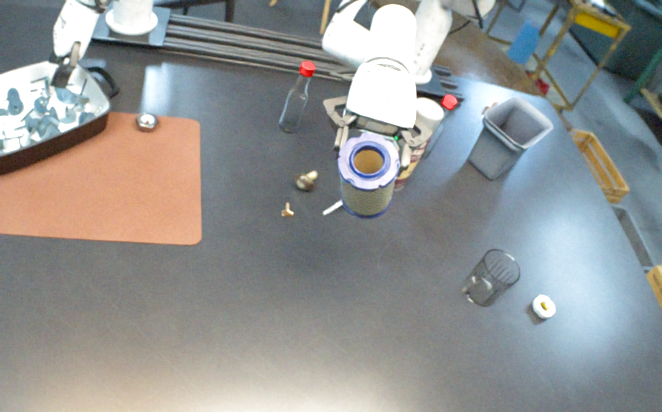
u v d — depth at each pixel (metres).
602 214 1.307
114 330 0.720
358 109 0.728
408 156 0.734
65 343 0.680
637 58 4.207
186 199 0.917
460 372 0.853
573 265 1.129
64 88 0.879
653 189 3.139
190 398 0.691
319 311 0.854
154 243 0.839
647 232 2.765
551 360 0.926
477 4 1.128
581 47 4.476
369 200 0.727
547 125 1.246
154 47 1.165
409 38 0.809
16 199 0.800
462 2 1.167
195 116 1.072
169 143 0.994
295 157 1.081
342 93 1.287
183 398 0.688
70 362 0.665
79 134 0.892
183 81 1.137
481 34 2.684
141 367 0.697
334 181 1.069
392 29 0.800
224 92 1.153
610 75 4.269
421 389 0.810
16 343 0.652
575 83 3.816
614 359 0.974
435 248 1.030
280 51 1.288
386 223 1.034
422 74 1.362
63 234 0.790
